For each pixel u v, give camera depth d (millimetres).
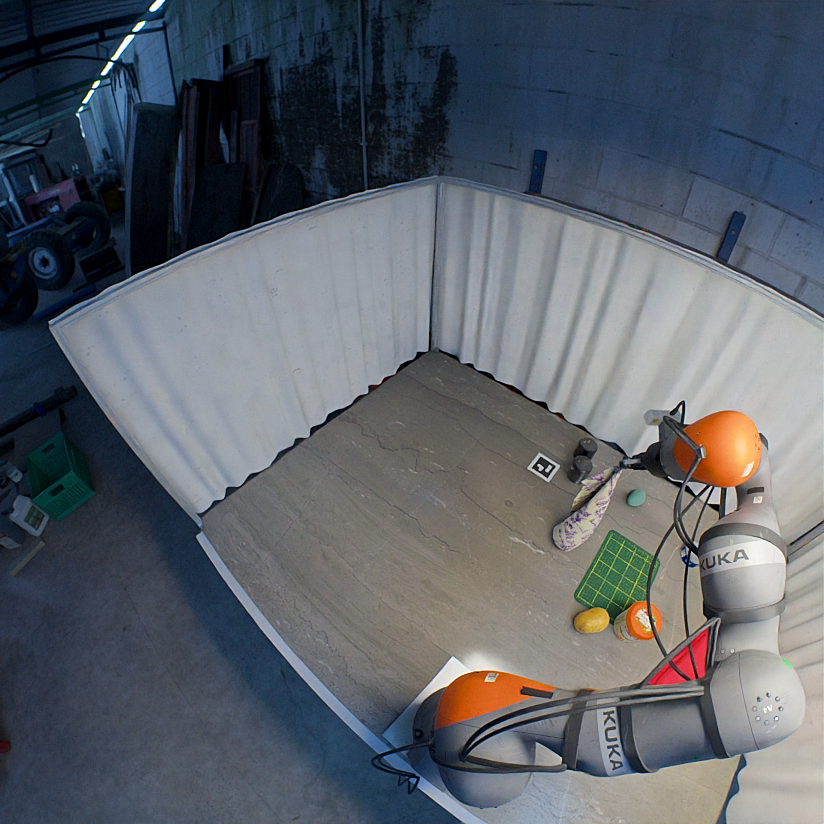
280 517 1159
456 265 1477
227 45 2261
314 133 2305
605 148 1267
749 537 377
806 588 769
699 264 811
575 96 1207
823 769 331
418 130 1799
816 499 820
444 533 1137
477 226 1286
